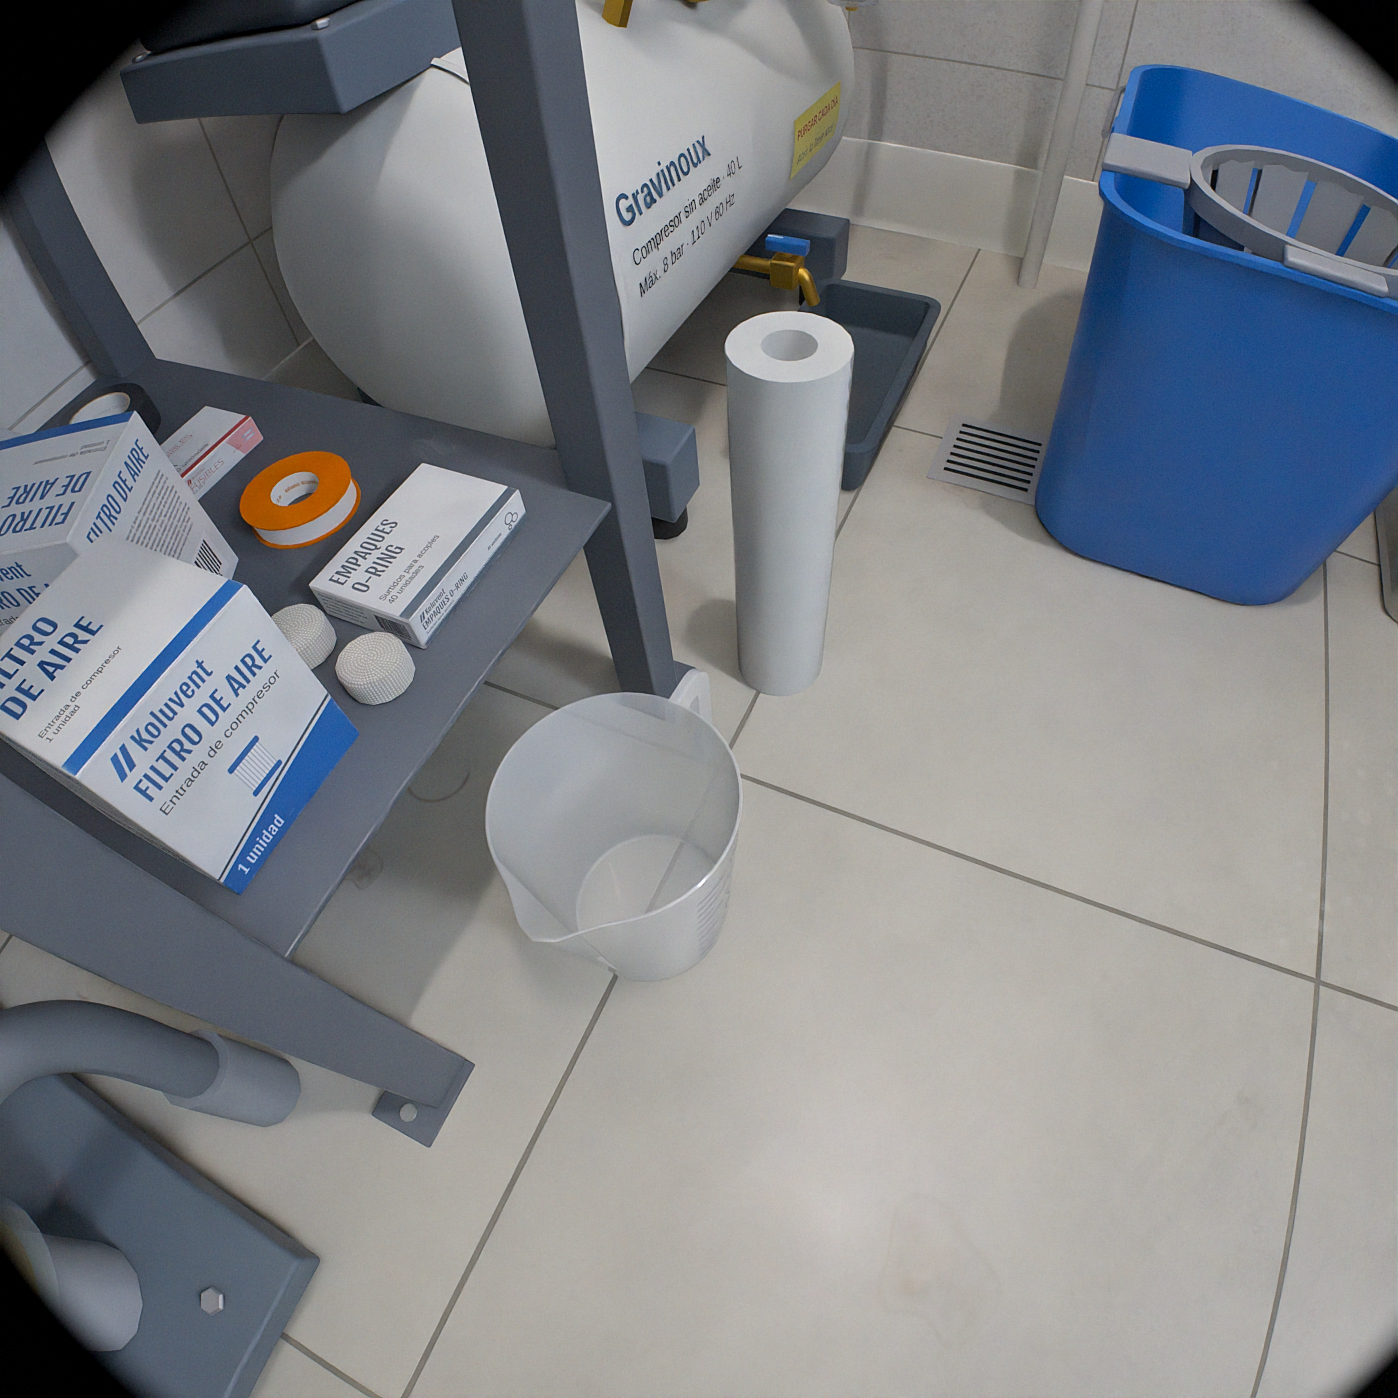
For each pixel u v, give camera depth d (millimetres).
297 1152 409
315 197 412
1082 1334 356
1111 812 513
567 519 387
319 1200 396
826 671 581
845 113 702
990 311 844
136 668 227
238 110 358
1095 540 613
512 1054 439
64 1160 361
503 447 419
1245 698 560
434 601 339
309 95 339
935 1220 389
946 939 471
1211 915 473
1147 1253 375
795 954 468
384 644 328
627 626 479
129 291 506
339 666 322
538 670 587
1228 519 543
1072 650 587
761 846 506
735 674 581
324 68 325
